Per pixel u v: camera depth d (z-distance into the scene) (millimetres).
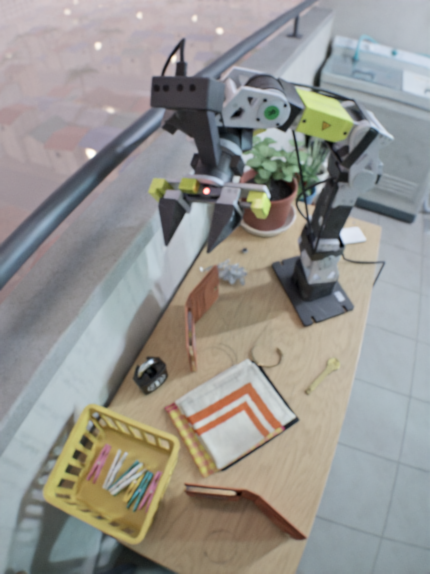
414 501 1117
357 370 1491
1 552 412
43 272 512
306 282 725
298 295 774
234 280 800
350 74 1893
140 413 620
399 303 1711
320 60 1793
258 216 454
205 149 430
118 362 647
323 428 597
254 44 861
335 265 682
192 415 605
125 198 619
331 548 1039
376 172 512
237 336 723
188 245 809
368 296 780
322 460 560
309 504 514
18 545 454
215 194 450
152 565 1014
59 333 446
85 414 521
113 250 539
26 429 428
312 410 620
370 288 795
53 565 586
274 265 828
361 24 1748
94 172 468
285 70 1094
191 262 862
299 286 767
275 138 1308
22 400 391
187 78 322
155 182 481
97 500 514
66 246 546
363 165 501
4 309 469
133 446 577
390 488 1160
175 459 531
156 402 634
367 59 1793
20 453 424
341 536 1063
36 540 505
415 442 1267
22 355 423
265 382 653
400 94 1556
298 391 645
